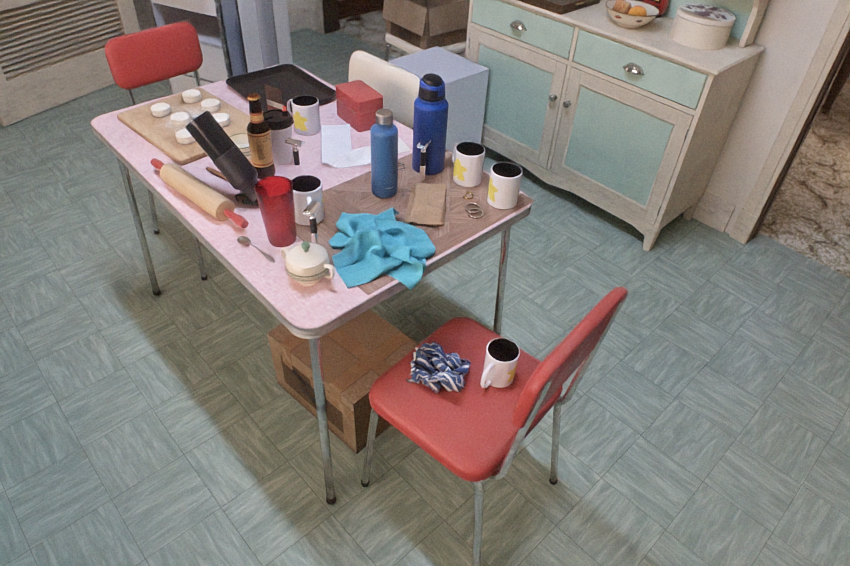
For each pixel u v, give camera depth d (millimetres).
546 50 2600
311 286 1306
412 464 1823
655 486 1802
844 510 1761
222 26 2649
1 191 2802
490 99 2983
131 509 1666
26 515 1632
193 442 1841
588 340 1159
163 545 1595
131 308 2261
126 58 2132
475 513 1397
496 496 1756
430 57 2928
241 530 1640
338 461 1818
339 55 4235
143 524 1635
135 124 1783
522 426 1128
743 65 2283
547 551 1637
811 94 2286
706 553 1649
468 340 1590
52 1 3374
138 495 1699
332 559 1593
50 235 2568
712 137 2466
